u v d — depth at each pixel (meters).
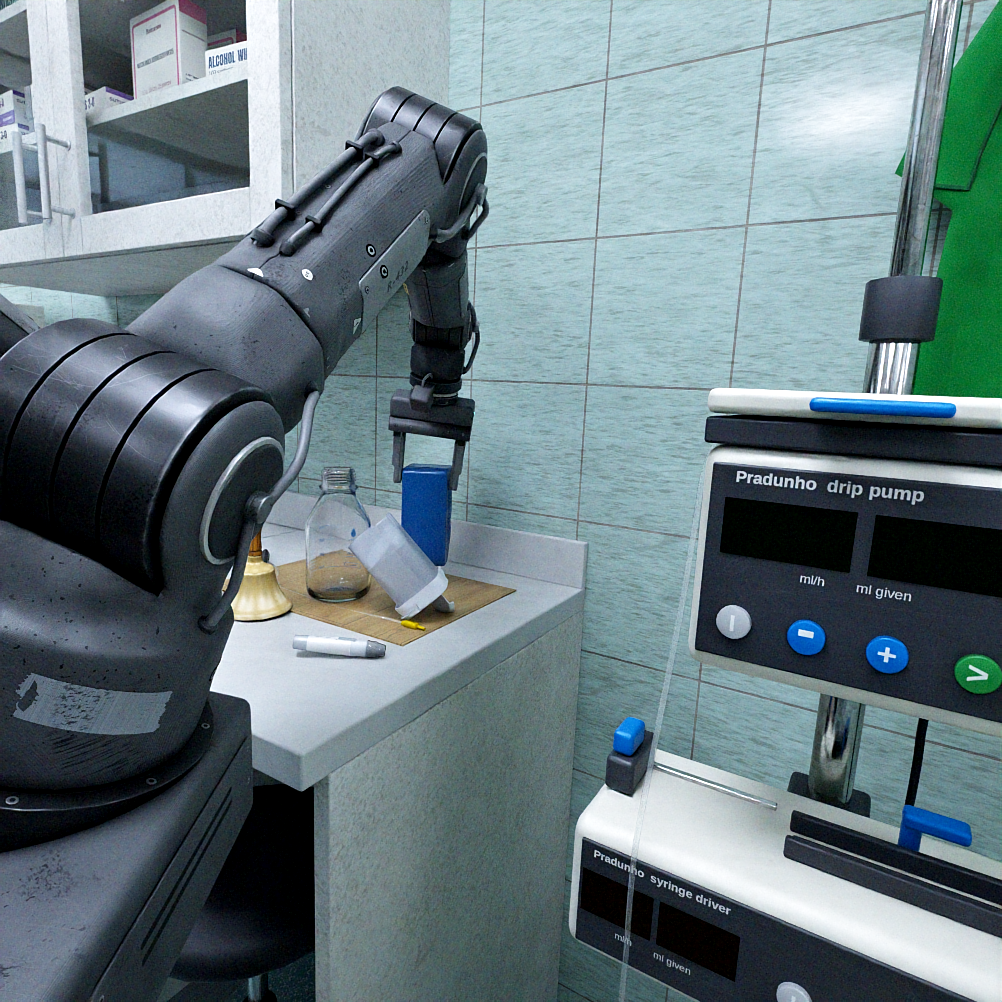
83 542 0.289
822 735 0.501
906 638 0.328
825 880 0.400
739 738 0.886
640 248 0.869
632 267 0.877
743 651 0.371
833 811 0.468
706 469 0.375
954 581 0.314
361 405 1.160
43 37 0.965
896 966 0.353
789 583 0.353
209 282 0.340
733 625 0.367
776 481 0.350
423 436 1.098
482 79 0.956
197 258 0.966
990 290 0.653
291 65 0.750
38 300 1.688
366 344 1.136
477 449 1.045
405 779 0.637
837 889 0.393
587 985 1.070
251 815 0.948
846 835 0.425
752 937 0.390
